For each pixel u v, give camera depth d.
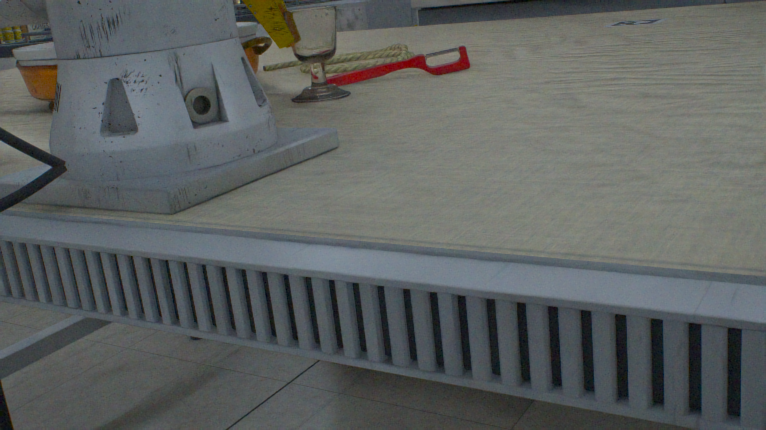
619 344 0.294
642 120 0.564
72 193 0.494
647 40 1.028
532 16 1.835
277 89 0.959
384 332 0.349
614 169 0.447
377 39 1.530
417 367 0.343
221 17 0.514
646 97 0.647
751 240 0.322
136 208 0.468
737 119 0.534
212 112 0.507
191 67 0.498
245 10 4.814
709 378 0.277
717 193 0.385
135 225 0.454
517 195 0.419
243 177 0.501
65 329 1.980
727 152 0.456
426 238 0.368
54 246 0.447
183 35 0.492
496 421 1.782
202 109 0.512
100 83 0.488
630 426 1.707
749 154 0.447
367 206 0.430
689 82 0.692
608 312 0.288
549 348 0.308
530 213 0.387
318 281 0.355
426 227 0.384
